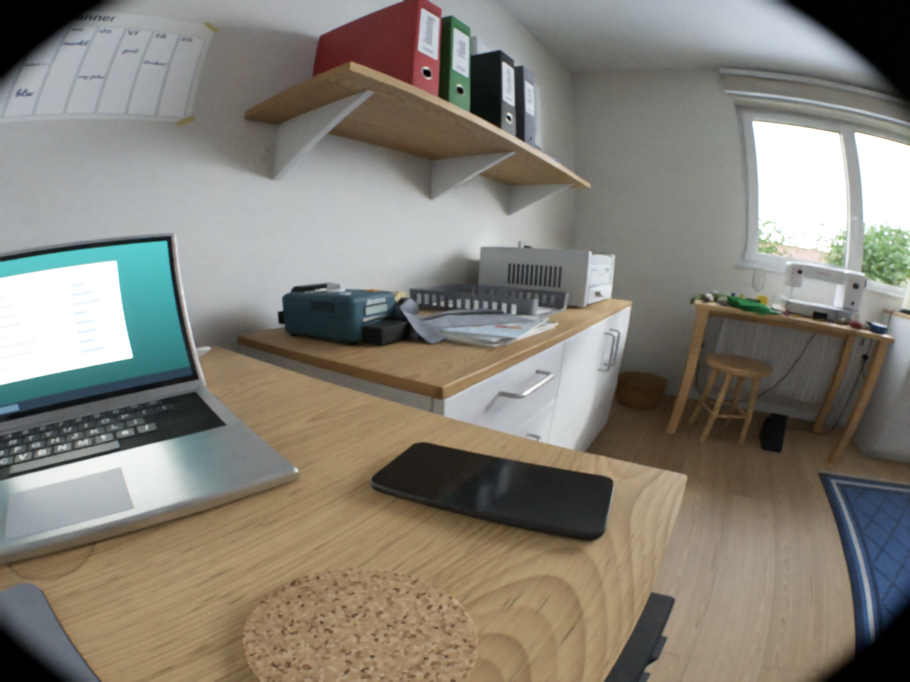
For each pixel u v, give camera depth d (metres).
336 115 0.545
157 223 0.530
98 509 0.165
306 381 0.462
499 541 0.198
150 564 0.147
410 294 1.049
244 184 0.637
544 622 0.135
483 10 0.962
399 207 0.999
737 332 1.724
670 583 0.735
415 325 0.696
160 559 0.153
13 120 0.232
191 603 0.127
